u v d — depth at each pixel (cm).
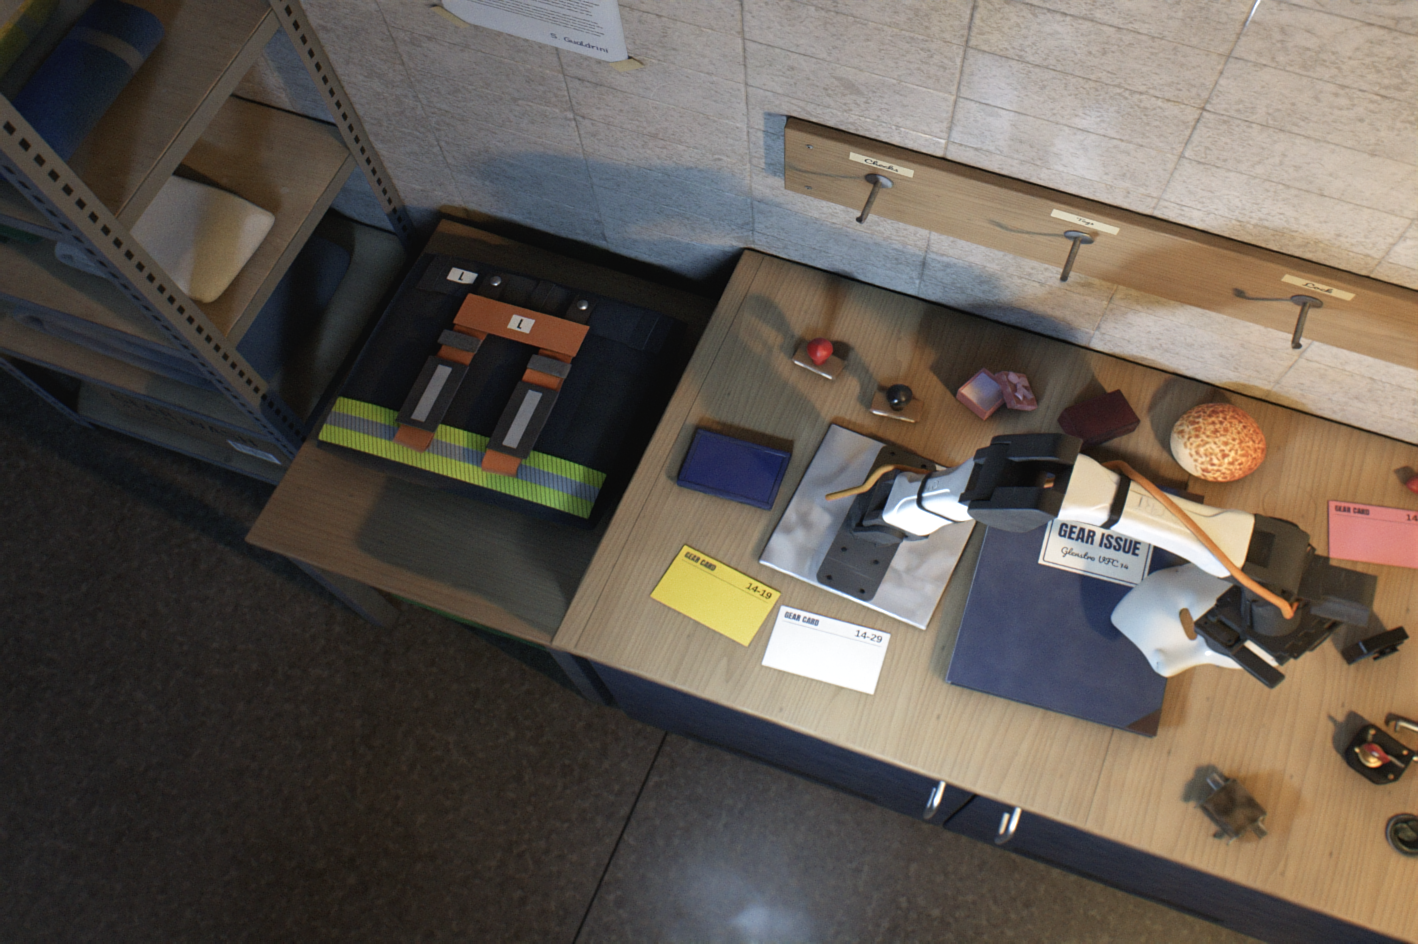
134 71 191.4
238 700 280.4
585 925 261.1
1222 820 184.3
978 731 192.3
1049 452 166.5
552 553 224.8
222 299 222.8
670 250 239.7
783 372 217.5
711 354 219.0
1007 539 202.7
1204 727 192.5
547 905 262.7
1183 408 214.6
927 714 193.4
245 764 274.6
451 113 221.4
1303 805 187.8
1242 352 205.2
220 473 302.8
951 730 192.4
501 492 221.6
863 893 263.6
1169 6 145.1
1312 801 188.0
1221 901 223.1
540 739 276.8
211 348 215.9
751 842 267.8
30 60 195.7
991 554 201.7
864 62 171.9
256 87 236.7
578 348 229.8
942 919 261.5
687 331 243.2
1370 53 141.5
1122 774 189.7
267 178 233.4
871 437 212.5
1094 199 182.0
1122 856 215.0
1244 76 151.0
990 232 193.6
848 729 192.5
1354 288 176.0
